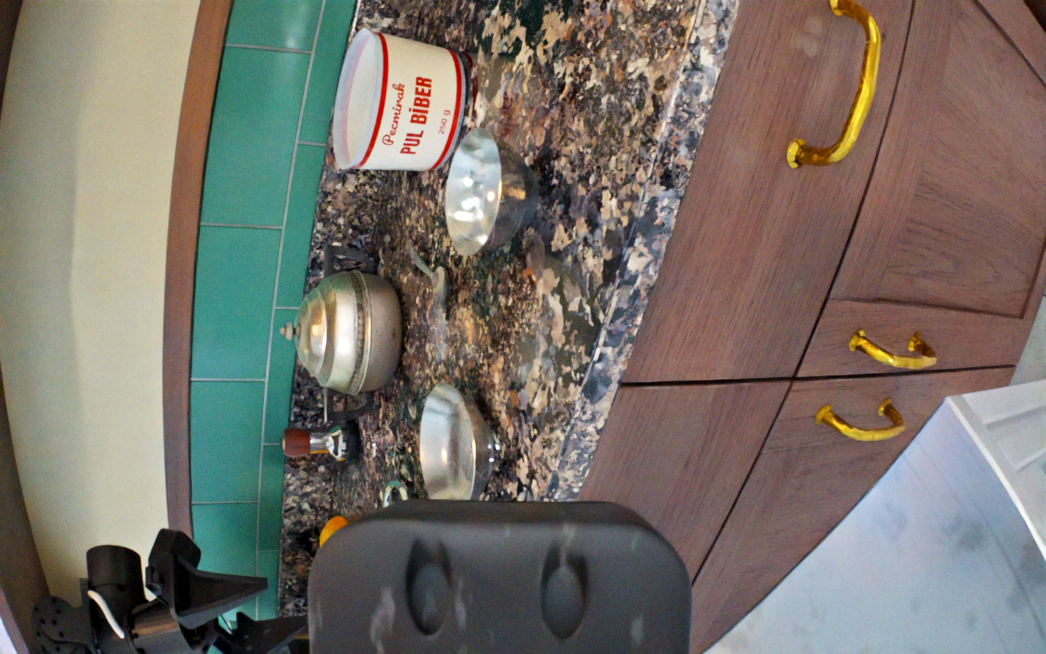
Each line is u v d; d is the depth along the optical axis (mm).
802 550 726
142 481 844
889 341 583
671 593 79
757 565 691
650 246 392
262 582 525
